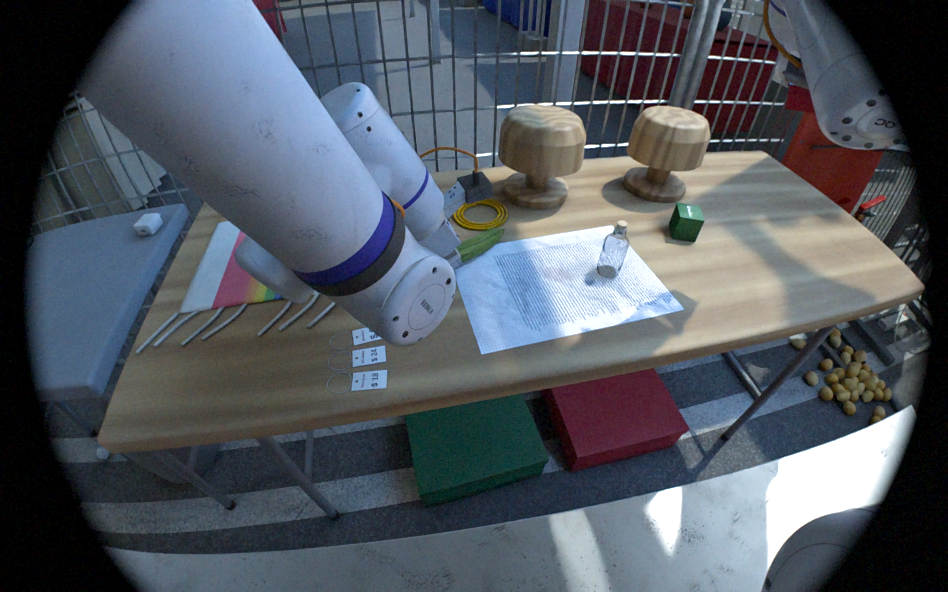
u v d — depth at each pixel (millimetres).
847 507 363
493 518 1064
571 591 330
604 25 842
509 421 1137
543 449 1078
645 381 1236
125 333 598
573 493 1113
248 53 173
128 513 1004
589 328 583
